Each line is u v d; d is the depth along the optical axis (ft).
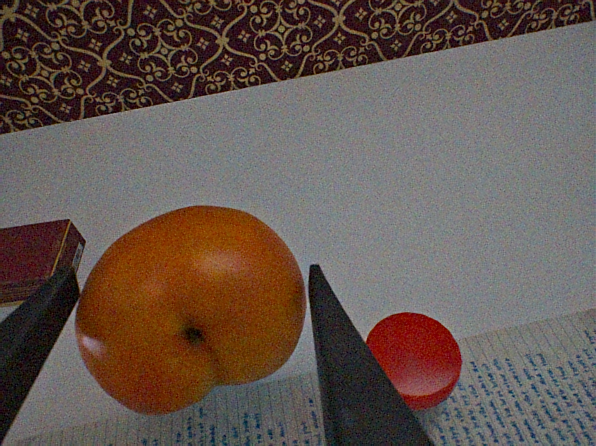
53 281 0.521
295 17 1.642
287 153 1.510
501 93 1.597
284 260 0.564
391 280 1.133
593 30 1.803
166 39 1.623
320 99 1.699
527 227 1.195
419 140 1.478
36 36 1.544
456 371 0.699
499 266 1.124
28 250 1.198
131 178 1.515
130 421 0.970
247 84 1.805
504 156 1.383
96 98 1.743
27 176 1.586
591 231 1.163
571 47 1.740
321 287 0.529
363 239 1.230
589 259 1.109
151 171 1.527
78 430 0.970
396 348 0.732
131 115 1.772
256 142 1.569
